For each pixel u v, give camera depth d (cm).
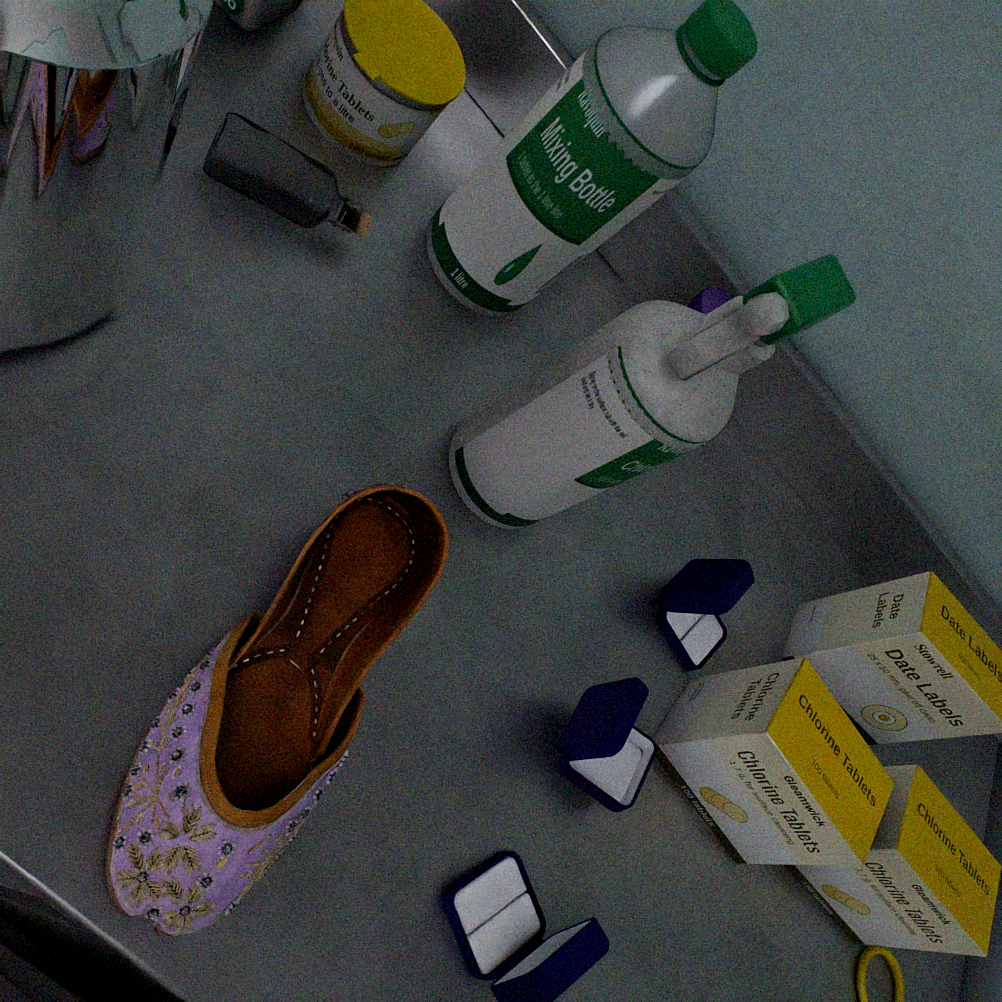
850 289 38.6
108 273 40.0
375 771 46.5
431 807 47.8
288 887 42.1
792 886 62.6
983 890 59.1
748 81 59.0
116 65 28.3
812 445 73.7
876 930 61.8
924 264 61.2
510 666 53.8
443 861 47.2
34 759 37.5
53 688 38.7
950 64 52.8
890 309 64.5
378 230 58.1
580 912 51.4
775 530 74.4
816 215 62.6
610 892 53.1
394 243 58.6
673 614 62.2
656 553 64.7
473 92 67.5
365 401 53.3
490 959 46.0
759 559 71.9
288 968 41.0
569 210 51.1
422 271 59.3
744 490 73.5
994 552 73.9
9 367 41.7
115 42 28.1
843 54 55.2
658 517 66.1
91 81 28.3
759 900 60.3
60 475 41.6
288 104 56.8
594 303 69.2
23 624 38.8
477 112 67.8
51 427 42.0
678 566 65.7
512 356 62.0
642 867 55.1
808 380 69.8
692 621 63.3
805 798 52.0
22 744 37.4
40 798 37.2
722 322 38.0
